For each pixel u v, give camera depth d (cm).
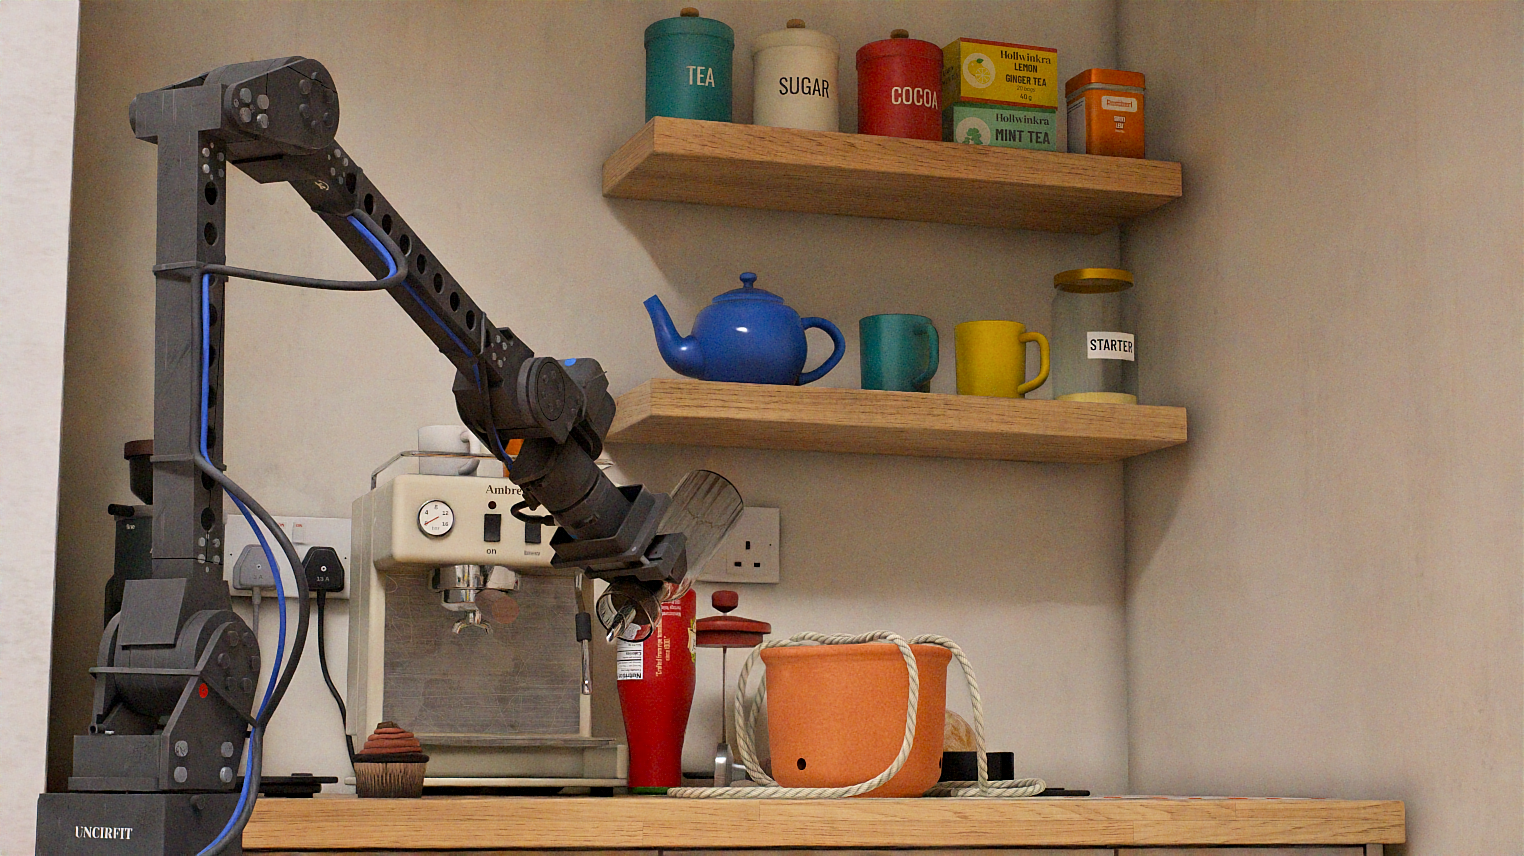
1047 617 294.4
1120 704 295.8
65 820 155.6
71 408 262.8
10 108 207.6
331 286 165.6
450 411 275.4
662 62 273.3
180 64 271.1
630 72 287.1
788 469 286.7
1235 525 273.1
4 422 204.2
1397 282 244.6
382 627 248.2
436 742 235.1
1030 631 293.5
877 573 288.5
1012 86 288.0
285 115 169.6
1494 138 230.2
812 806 217.2
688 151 264.4
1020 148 276.7
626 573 212.8
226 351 268.6
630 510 211.7
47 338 206.1
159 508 162.8
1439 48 239.6
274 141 171.8
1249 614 269.3
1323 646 254.5
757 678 282.3
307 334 271.6
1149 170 281.2
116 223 266.8
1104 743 294.5
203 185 164.6
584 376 212.1
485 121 281.0
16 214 206.7
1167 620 287.3
